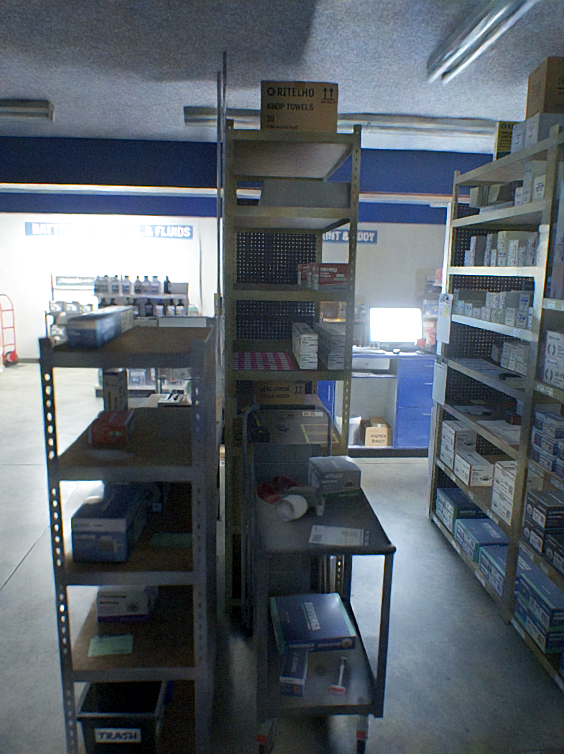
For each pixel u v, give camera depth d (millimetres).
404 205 8220
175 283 7913
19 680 2416
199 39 2547
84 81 3157
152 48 2662
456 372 3991
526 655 2651
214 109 3648
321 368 2824
